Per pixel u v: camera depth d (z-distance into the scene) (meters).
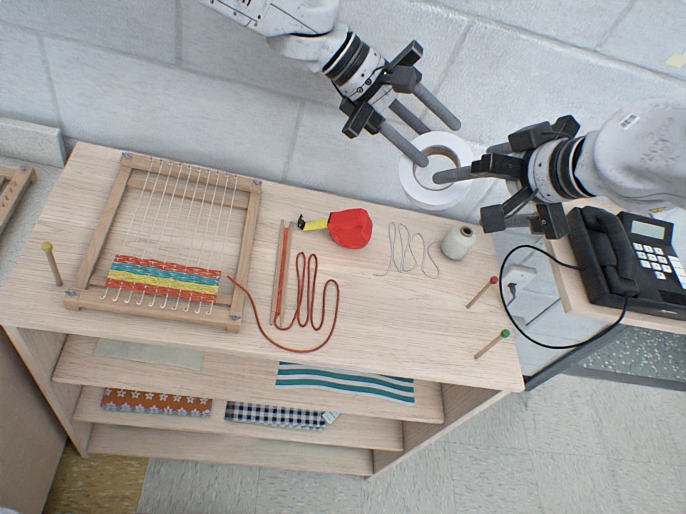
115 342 0.914
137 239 0.733
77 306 0.664
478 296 0.842
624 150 0.415
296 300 0.784
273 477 1.374
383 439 1.193
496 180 0.938
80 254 0.724
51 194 0.768
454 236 0.886
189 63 0.742
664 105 0.411
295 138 0.861
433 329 0.828
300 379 0.975
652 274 0.819
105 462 1.279
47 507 1.190
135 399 1.073
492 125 0.828
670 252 0.869
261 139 0.860
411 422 1.178
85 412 1.042
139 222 0.784
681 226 1.035
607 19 0.677
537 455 1.646
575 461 1.674
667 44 0.706
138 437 1.255
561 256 0.844
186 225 0.772
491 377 0.805
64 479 1.233
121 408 1.058
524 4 0.662
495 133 0.842
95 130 0.850
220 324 0.700
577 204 0.946
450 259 0.933
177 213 0.815
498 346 0.846
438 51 0.720
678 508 1.683
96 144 0.880
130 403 1.066
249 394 0.930
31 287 0.675
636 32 0.692
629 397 1.902
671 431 1.865
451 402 1.002
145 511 1.242
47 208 0.752
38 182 0.844
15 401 0.837
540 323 1.391
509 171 0.523
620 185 0.416
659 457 1.781
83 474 1.250
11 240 0.770
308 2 0.558
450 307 0.866
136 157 0.825
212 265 0.777
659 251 0.857
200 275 0.725
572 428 1.747
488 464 1.578
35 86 0.779
